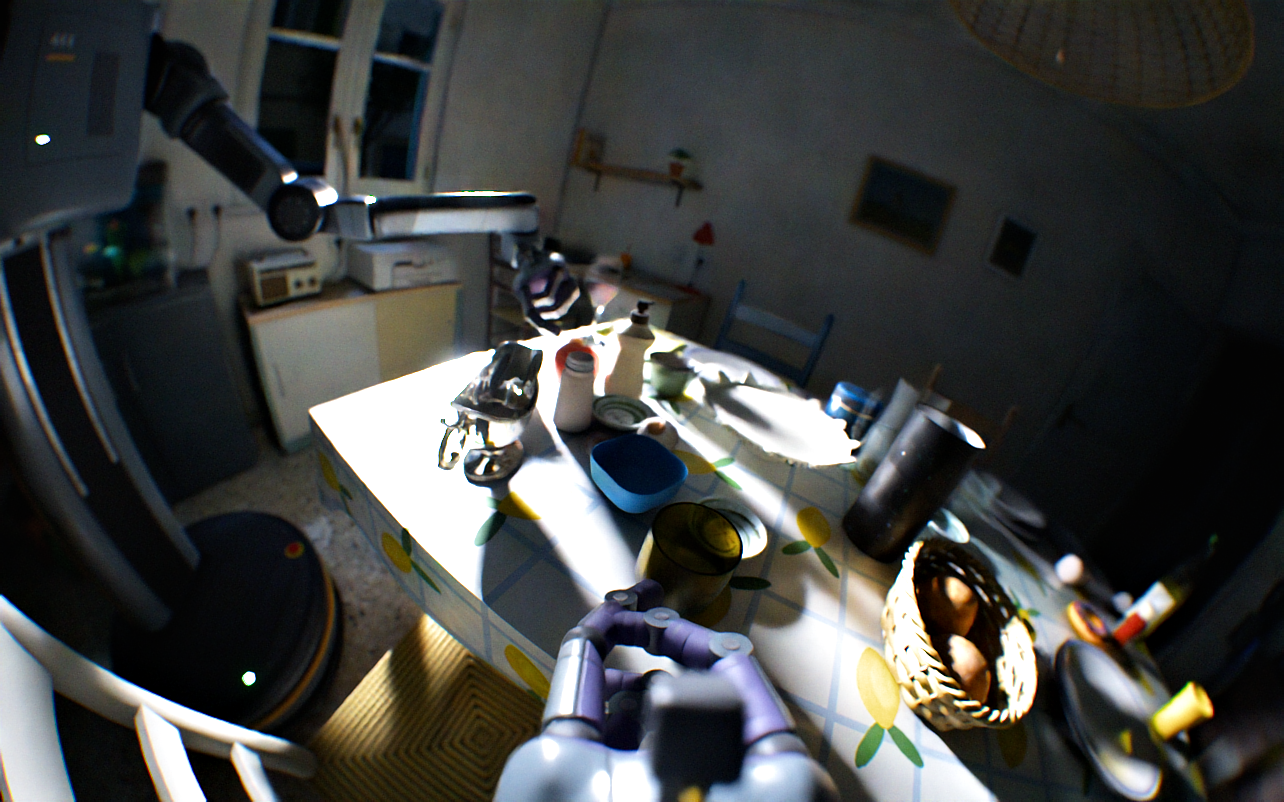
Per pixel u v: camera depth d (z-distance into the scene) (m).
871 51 1.170
